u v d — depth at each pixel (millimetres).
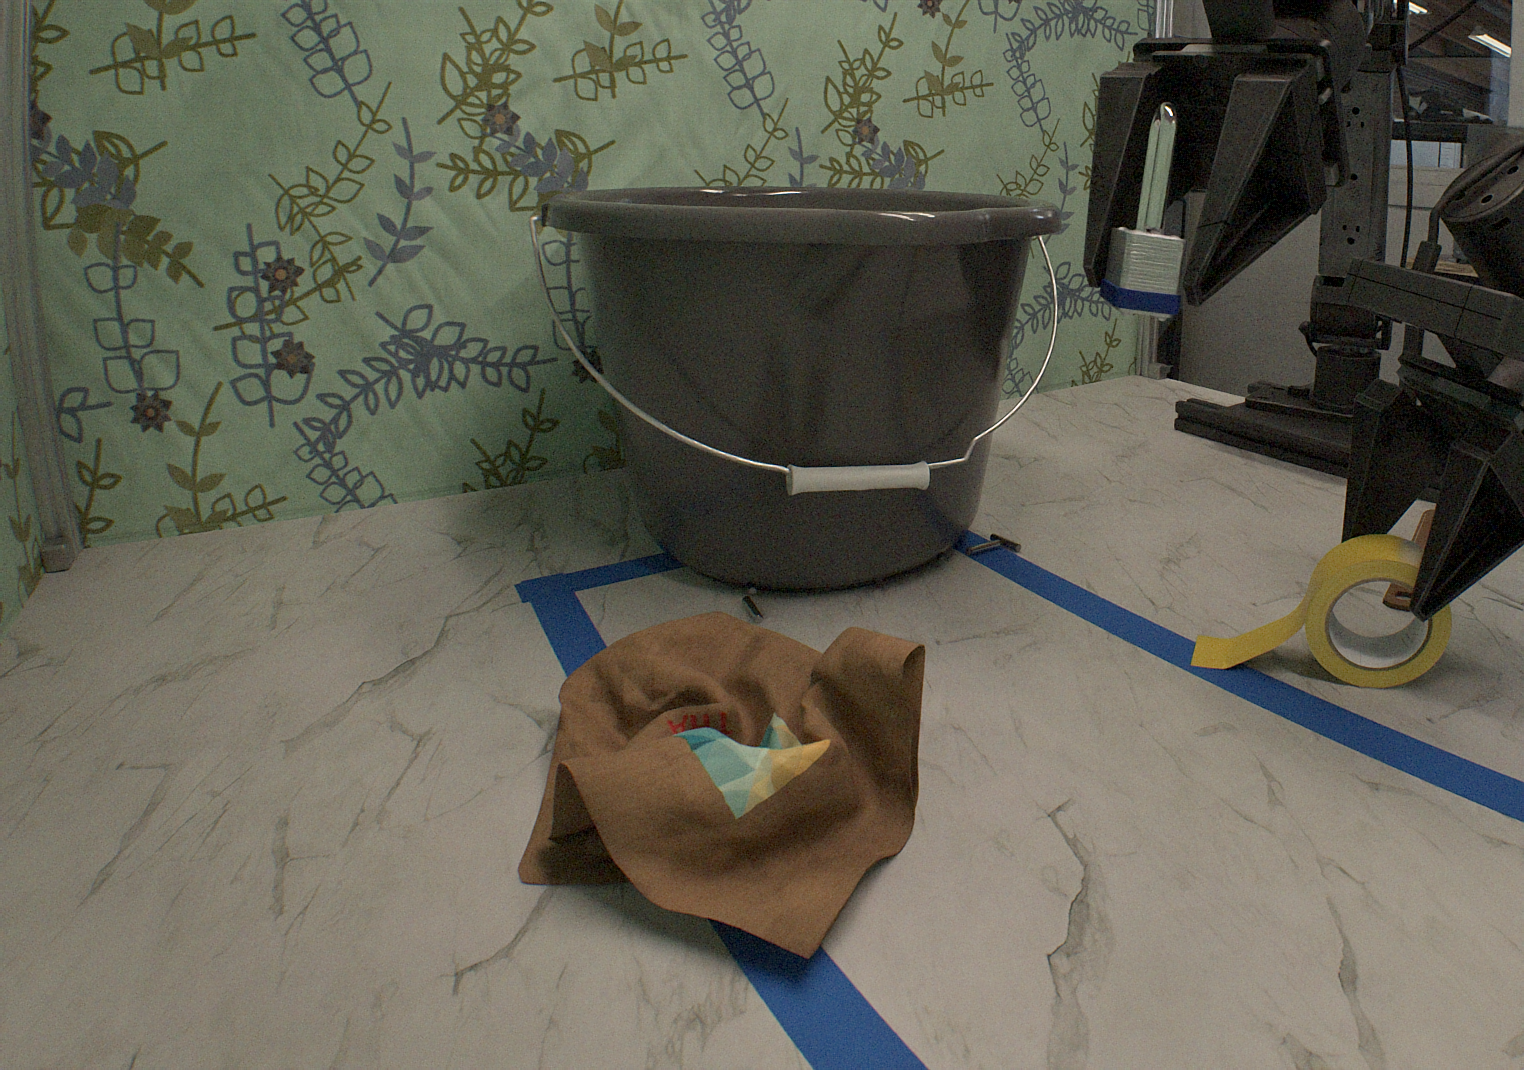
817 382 469
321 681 342
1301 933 276
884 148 854
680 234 417
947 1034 227
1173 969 259
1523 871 300
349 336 529
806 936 244
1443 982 248
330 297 516
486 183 593
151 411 427
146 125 409
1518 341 375
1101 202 383
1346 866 311
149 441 426
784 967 245
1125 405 1013
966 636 488
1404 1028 230
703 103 715
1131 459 824
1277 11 428
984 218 479
